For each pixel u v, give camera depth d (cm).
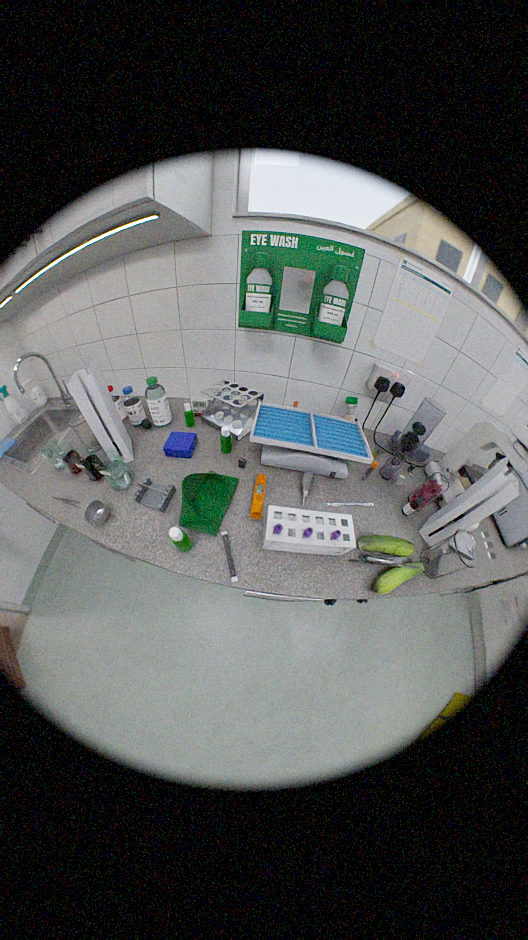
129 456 50.7
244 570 35.0
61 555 101.0
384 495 48.3
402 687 54.5
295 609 98.5
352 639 83.3
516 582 44.5
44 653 52.0
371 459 42.3
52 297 37.0
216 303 45.0
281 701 60.7
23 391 45.9
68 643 63.4
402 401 56.3
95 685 51.3
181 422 64.1
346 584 33.1
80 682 49.2
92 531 36.4
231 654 79.7
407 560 33.3
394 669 64.6
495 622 47.2
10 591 55.2
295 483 49.7
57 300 38.6
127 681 59.1
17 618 58.5
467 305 23.0
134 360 63.1
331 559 36.8
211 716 53.1
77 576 94.6
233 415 58.9
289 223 24.2
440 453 65.2
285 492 47.7
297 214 23.3
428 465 53.6
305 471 51.1
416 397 53.1
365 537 36.9
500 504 19.0
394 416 62.1
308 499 46.6
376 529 41.4
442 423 56.4
